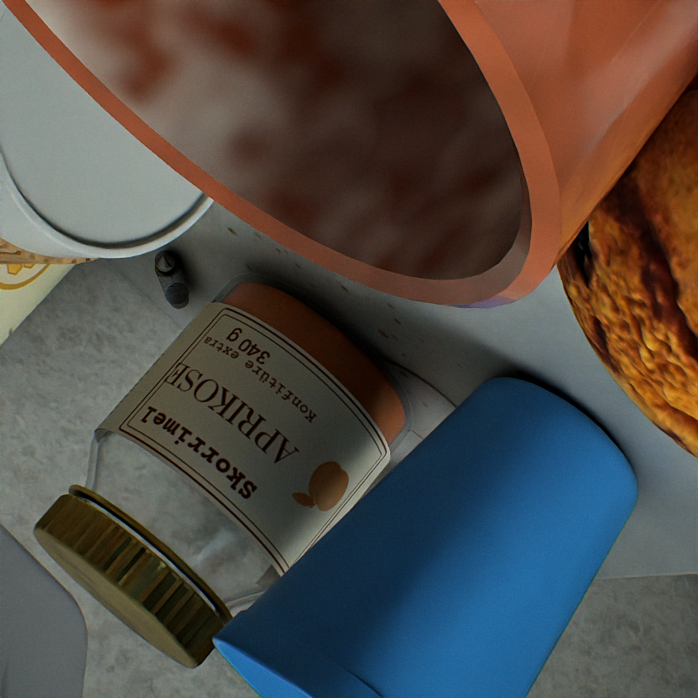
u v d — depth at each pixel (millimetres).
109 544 496
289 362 509
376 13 204
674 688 690
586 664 682
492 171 186
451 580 422
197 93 200
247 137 200
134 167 381
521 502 432
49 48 197
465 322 458
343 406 512
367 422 518
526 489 434
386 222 190
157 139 199
